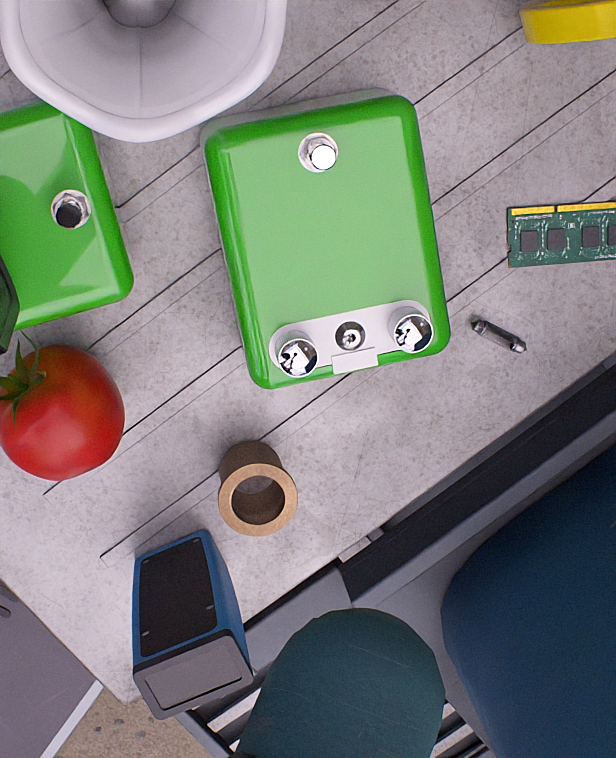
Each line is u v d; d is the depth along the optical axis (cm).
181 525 63.1
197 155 57.3
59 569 63.0
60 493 61.5
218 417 61.6
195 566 59.7
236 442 62.1
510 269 61.1
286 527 63.9
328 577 73.4
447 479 99.3
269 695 19.8
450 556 72.6
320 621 20.5
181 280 59.0
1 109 53.5
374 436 63.0
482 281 61.1
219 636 52.8
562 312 62.4
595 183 60.5
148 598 58.5
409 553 69.1
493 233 60.6
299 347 53.8
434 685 20.0
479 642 66.4
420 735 19.5
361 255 54.6
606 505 67.0
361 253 54.5
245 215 53.3
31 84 35.2
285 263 54.2
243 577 64.5
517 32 57.5
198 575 58.8
